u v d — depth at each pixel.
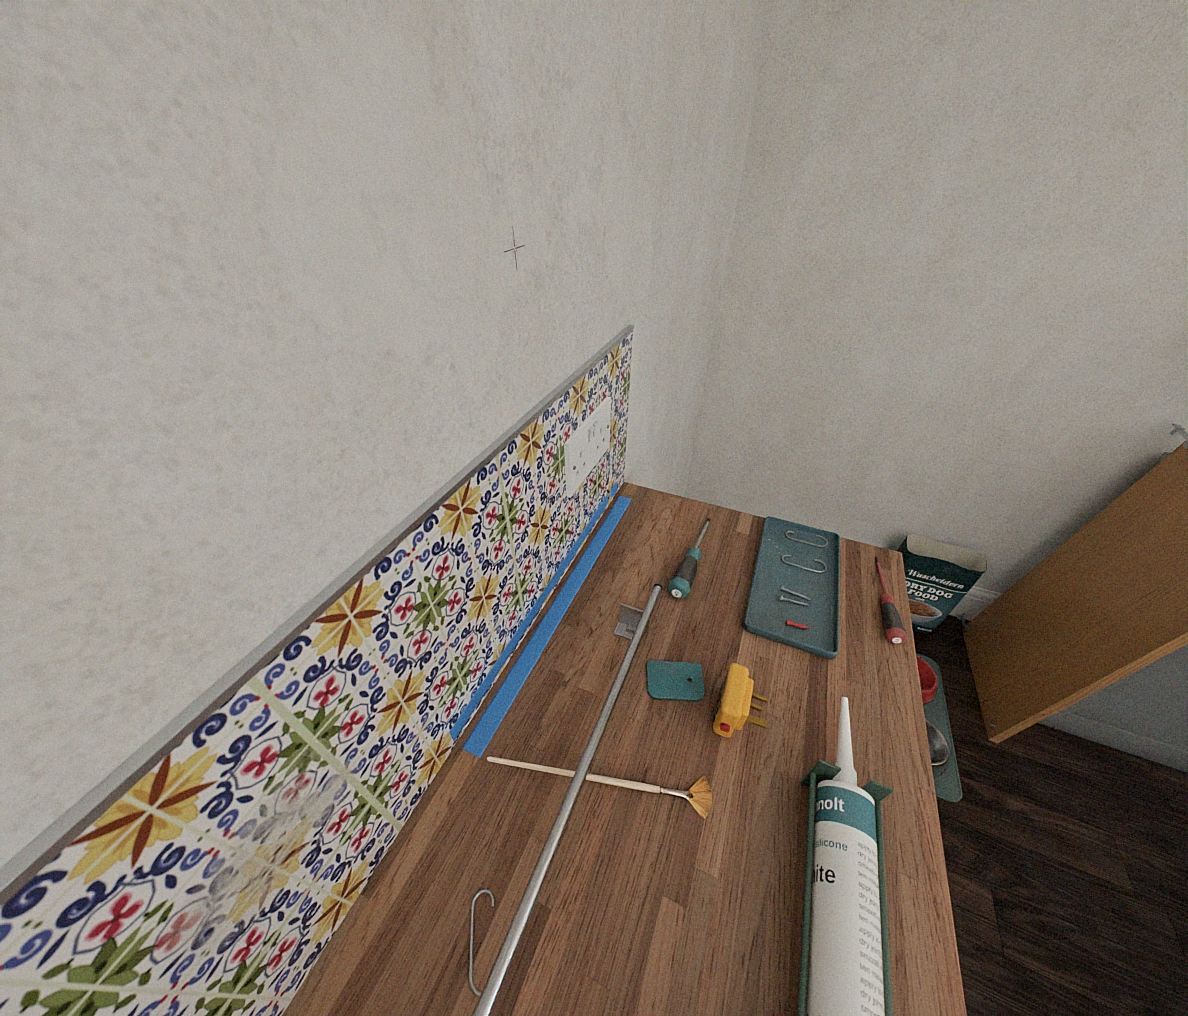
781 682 0.550
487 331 0.364
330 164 0.216
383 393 0.283
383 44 0.225
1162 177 0.921
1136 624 1.057
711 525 0.773
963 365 1.250
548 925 0.380
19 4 0.127
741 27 0.817
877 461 1.507
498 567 0.475
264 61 0.182
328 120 0.210
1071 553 1.311
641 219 0.612
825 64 1.016
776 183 1.177
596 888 0.399
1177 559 1.019
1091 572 1.224
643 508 0.809
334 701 0.304
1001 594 1.606
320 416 0.247
